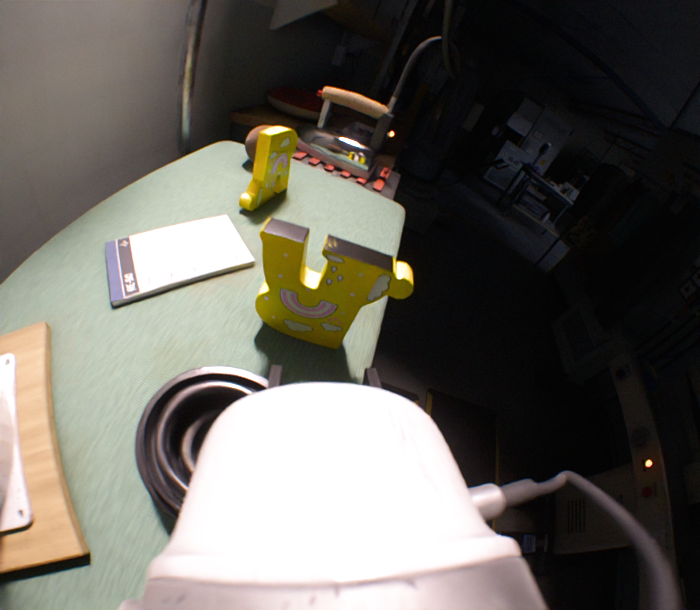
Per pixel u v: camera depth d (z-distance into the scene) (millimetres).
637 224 1403
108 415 140
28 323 143
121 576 80
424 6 930
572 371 1651
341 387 73
